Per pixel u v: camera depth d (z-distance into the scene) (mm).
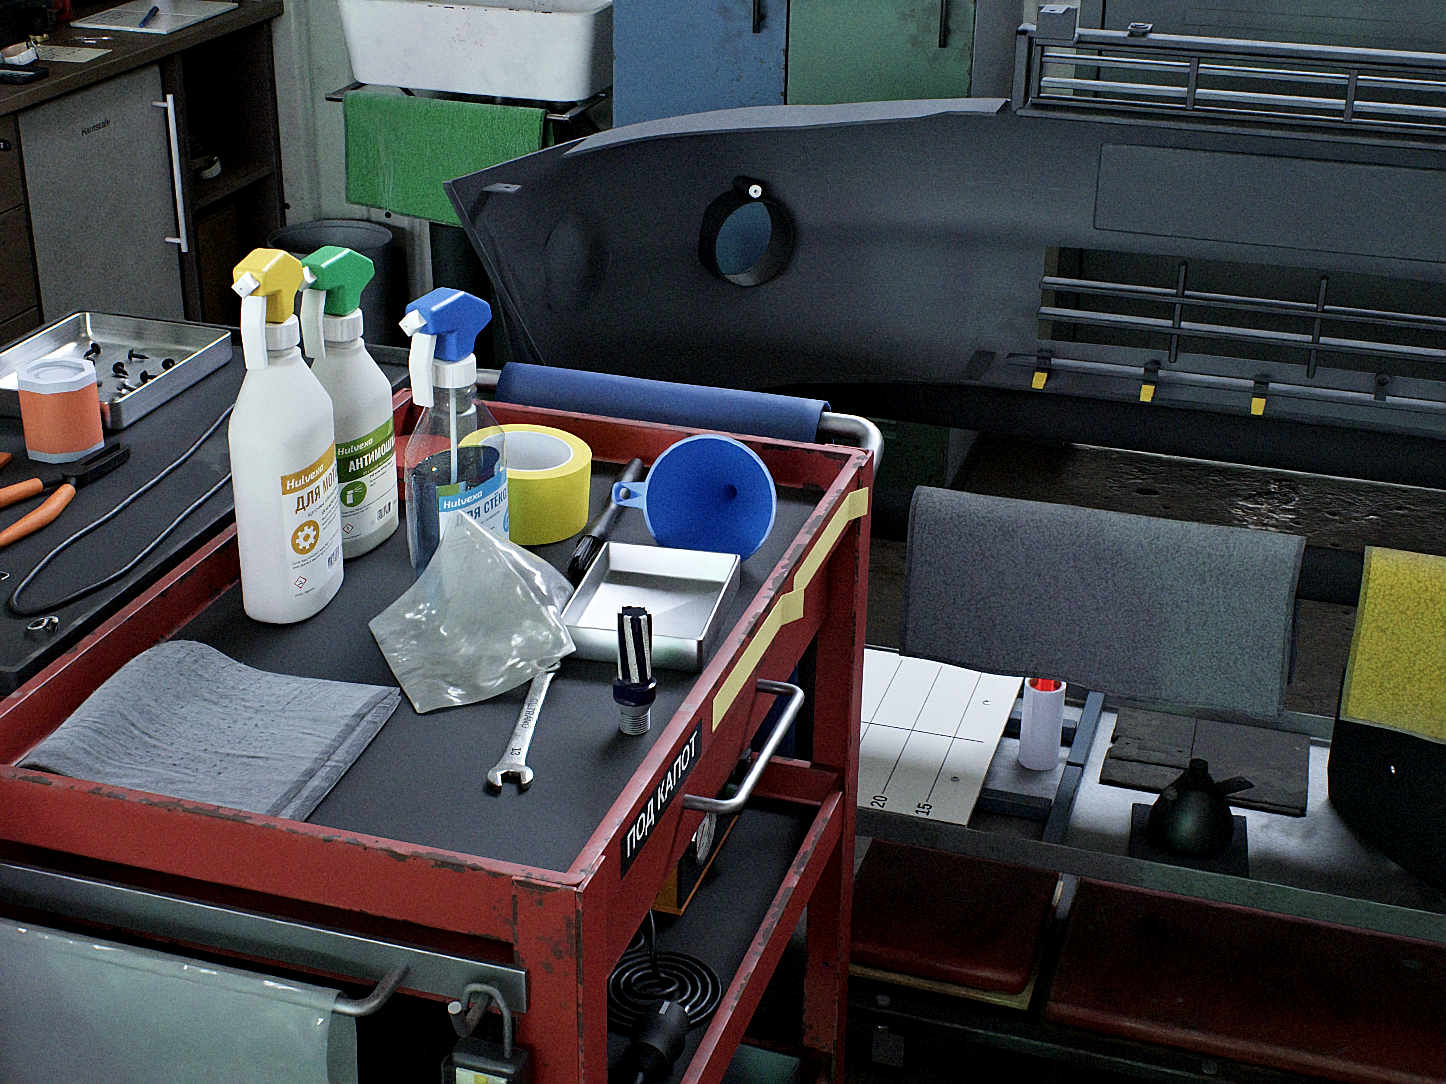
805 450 1815
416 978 1255
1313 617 3445
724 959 1735
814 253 2388
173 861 1291
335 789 1365
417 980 1256
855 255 2392
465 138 3700
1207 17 3697
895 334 2418
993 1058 2407
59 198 3685
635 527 1746
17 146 3510
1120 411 2360
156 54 3815
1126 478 3966
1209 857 2237
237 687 1458
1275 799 2342
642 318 2305
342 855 1248
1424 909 2172
